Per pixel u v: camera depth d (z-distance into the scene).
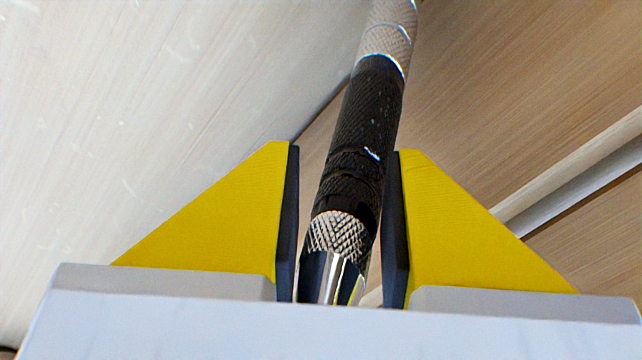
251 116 0.200
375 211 0.111
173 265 0.079
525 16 0.136
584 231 0.117
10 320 0.301
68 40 0.167
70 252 0.256
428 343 0.052
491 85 0.141
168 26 0.167
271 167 0.096
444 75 0.154
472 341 0.052
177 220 0.086
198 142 0.207
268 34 0.173
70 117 0.191
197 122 0.199
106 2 0.159
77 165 0.211
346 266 0.101
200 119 0.198
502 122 0.137
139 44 0.171
